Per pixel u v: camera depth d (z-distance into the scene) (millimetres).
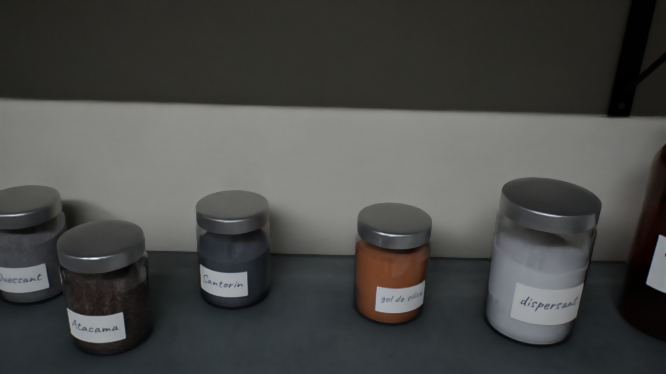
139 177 643
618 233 676
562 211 494
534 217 495
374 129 624
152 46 588
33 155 632
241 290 567
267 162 638
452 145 632
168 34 584
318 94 609
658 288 539
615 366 519
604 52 595
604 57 597
